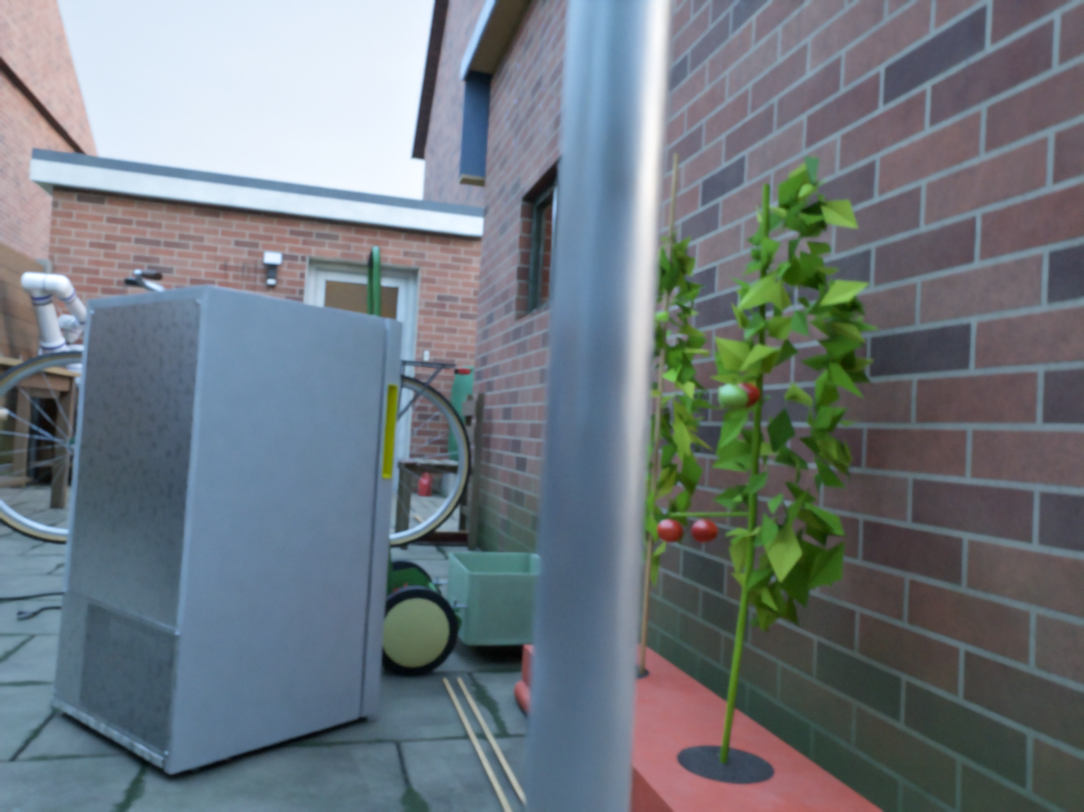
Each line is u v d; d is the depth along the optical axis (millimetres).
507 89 4480
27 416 6196
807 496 1371
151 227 7135
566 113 312
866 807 1184
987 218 1151
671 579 2060
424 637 2097
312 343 1624
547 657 298
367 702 1752
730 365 1382
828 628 1434
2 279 5981
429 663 2103
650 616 2170
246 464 1519
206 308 1455
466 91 5063
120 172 6963
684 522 1803
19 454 6176
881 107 1389
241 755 1558
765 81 1771
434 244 7766
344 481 1692
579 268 301
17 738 1593
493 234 4601
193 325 1479
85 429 1720
